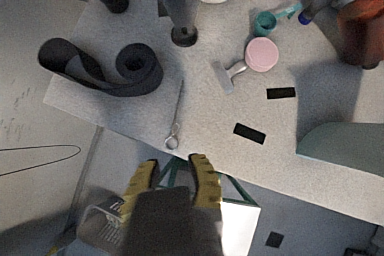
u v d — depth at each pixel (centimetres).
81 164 101.0
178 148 24.8
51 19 48.6
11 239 61.2
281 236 122.0
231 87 24.4
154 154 115.0
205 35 24.9
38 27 45.7
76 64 23.5
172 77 24.6
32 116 56.1
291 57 26.0
